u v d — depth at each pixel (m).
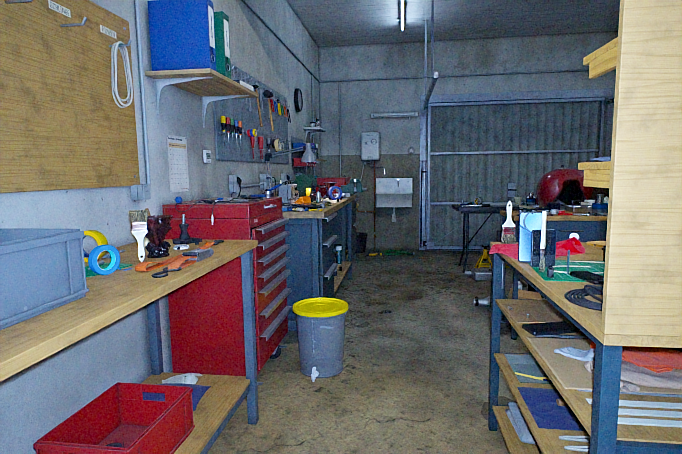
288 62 4.705
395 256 6.065
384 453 1.844
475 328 3.277
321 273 2.937
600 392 0.880
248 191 3.486
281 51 4.431
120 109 1.877
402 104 6.310
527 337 1.474
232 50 3.152
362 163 6.488
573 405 1.049
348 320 3.494
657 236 0.807
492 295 1.928
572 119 6.041
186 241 1.921
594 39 5.879
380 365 2.678
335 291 3.629
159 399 1.730
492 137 6.202
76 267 1.085
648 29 0.768
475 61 6.110
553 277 1.272
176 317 2.259
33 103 1.434
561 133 6.070
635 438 0.918
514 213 3.132
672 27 0.763
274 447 1.896
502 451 1.846
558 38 5.936
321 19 5.216
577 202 3.621
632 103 0.786
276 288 2.551
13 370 0.750
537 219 1.447
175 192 2.362
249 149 3.466
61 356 1.573
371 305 3.874
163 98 2.242
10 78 1.350
